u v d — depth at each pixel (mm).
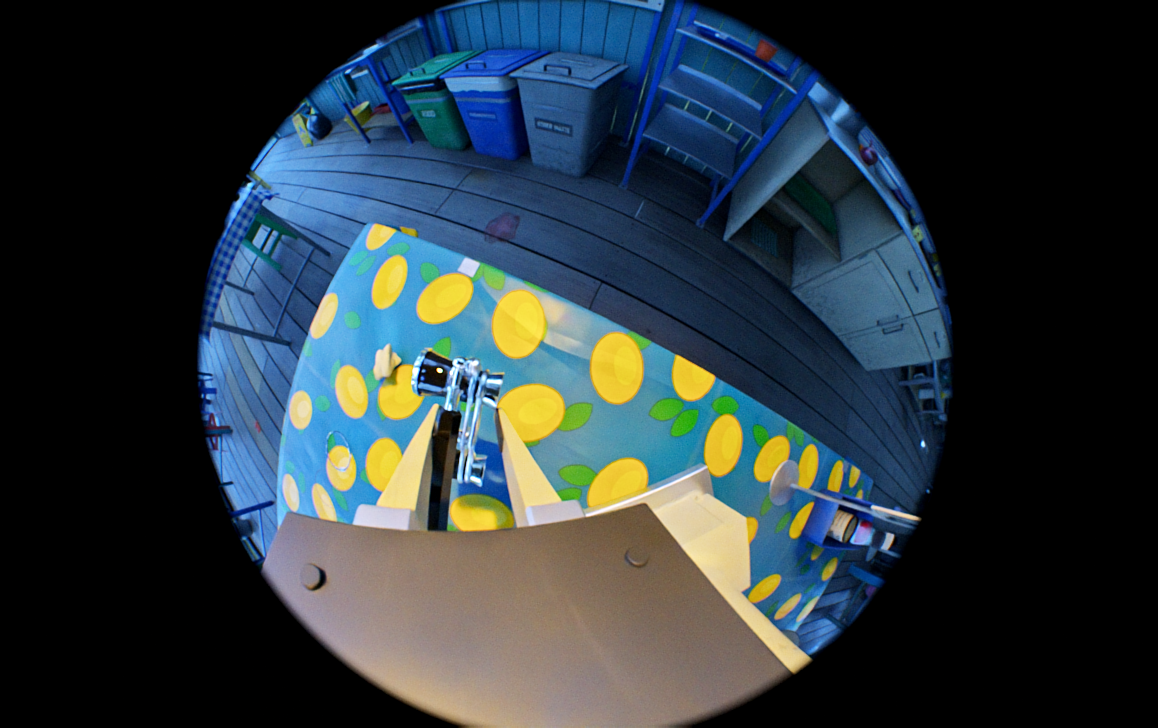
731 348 1074
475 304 277
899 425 1133
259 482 769
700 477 249
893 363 792
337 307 266
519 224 1088
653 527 60
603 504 252
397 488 69
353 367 259
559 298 285
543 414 268
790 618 232
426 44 560
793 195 677
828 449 283
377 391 257
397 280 276
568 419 268
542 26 534
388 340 266
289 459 228
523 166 1143
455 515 246
